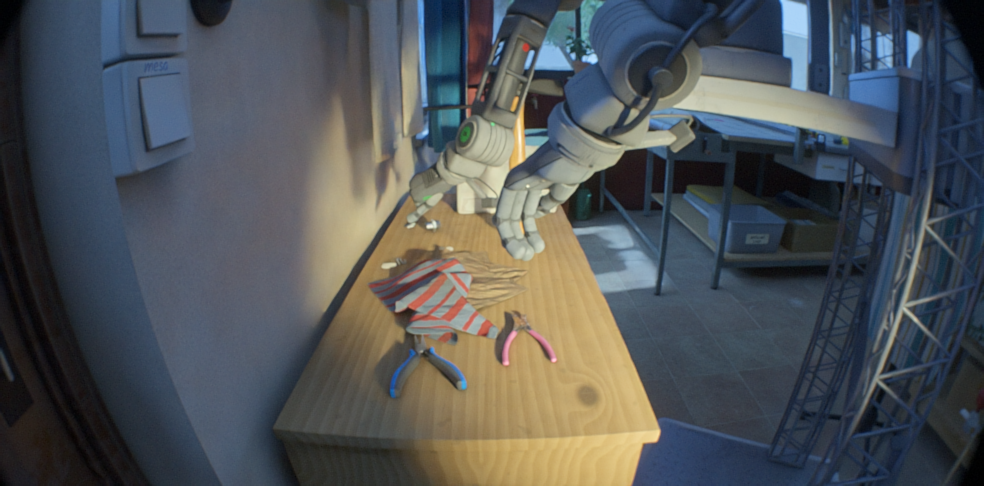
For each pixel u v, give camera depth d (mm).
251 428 469
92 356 333
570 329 653
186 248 370
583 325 662
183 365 354
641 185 3784
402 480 502
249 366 482
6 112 218
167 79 282
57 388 304
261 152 519
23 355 273
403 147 1431
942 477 898
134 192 292
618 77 289
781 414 1450
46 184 267
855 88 620
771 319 2095
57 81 234
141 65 249
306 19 617
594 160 349
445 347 621
